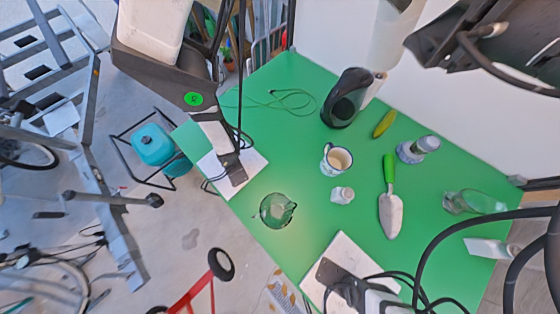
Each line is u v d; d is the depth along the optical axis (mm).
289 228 510
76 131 1177
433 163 574
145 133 1160
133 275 778
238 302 1070
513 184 531
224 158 459
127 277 763
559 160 436
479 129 519
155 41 165
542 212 114
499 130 485
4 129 755
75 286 1144
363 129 643
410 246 476
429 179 552
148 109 1788
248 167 583
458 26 159
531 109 411
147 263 1184
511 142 483
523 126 442
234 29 1896
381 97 687
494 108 460
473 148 568
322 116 635
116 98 1881
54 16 1976
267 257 1167
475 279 438
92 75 1408
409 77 562
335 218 516
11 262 906
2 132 755
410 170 568
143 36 158
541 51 123
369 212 518
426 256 234
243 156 601
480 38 150
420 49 213
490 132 504
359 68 476
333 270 440
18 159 1603
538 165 474
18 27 1850
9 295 1045
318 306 419
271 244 494
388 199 529
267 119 682
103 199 868
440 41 186
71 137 1127
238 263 1160
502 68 401
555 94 111
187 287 1115
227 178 570
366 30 558
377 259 467
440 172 560
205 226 1270
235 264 1158
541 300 665
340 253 464
